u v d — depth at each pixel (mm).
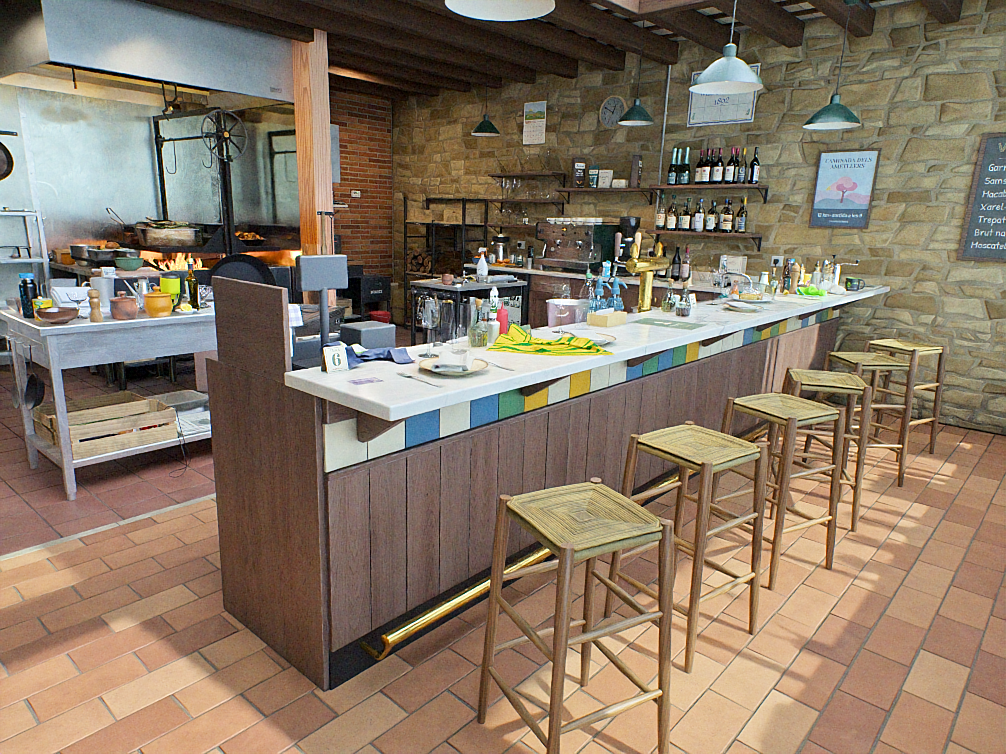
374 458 2054
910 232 5086
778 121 5585
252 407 2111
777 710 2082
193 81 5358
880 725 2042
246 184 6798
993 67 4637
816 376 3420
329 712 2011
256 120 6484
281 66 5867
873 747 1960
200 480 3666
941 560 3052
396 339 7863
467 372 1943
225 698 2060
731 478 3923
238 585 2389
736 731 1991
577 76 6749
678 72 6069
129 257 5433
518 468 2601
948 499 3732
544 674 2201
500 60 6660
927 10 4829
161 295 3506
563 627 1566
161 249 5654
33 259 5793
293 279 6514
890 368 3736
